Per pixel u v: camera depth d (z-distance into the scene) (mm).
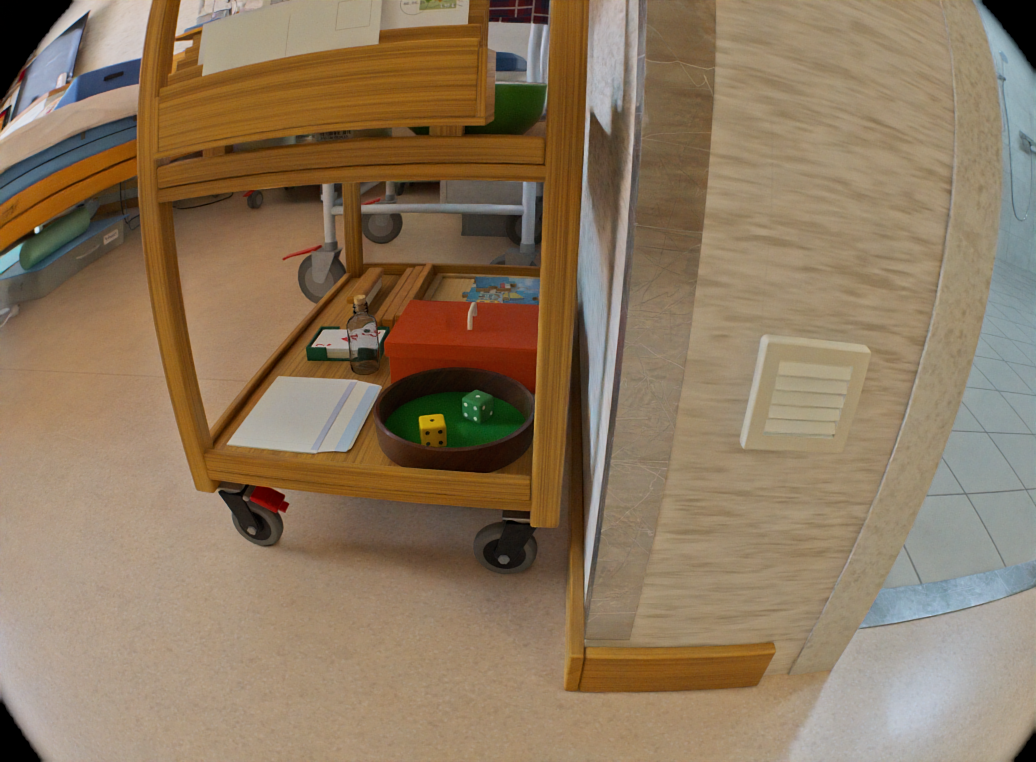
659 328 370
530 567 689
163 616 564
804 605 490
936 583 625
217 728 453
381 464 629
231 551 673
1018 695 408
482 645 589
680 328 369
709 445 411
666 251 346
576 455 777
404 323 786
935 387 372
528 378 754
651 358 380
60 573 574
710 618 499
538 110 470
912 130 288
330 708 502
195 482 611
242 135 379
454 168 441
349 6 341
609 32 547
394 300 956
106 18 2072
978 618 556
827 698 506
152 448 842
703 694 531
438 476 581
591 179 872
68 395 970
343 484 593
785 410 386
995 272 2299
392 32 352
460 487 585
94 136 1595
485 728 500
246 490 646
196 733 440
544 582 669
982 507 754
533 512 595
